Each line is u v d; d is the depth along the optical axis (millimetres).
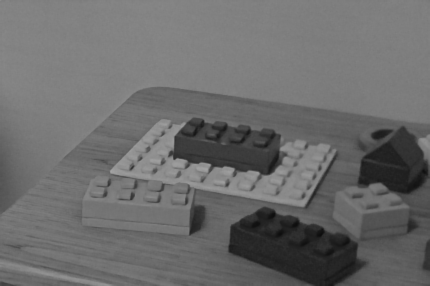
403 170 967
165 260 871
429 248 852
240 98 1170
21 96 1298
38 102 1292
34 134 1310
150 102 1160
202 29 1186
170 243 895
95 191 913
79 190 979
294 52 1157
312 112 1137
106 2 1216
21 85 1293
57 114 1289
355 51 1133
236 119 1120
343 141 1073
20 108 1304
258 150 990
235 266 863
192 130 1013
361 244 895
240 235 870
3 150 1334
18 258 874
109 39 1231
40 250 885
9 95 1304
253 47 1172
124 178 934
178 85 1219
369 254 880
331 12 1128
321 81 1157
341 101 1157
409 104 1131
